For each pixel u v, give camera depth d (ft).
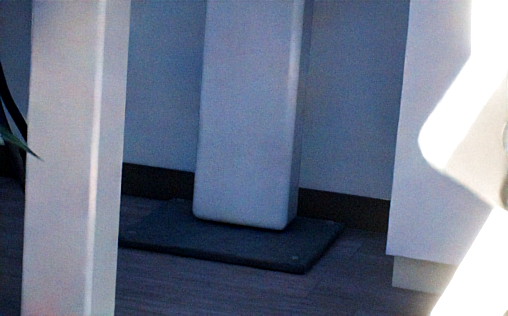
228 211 10.952
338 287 9.994
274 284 9.958
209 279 9.961
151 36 11.576
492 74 1.196
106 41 7.496
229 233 10.796
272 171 10.792
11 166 12.124
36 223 7.753
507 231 2.398
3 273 9.772
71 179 7.644
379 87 11.151
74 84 7.530
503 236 2.368
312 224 11.188
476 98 1.198
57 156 7.640
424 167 9.654
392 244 9.823
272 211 10.856
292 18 10.514
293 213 11.059
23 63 11.929
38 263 7.798
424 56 9.504
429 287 10.019
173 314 9.237
